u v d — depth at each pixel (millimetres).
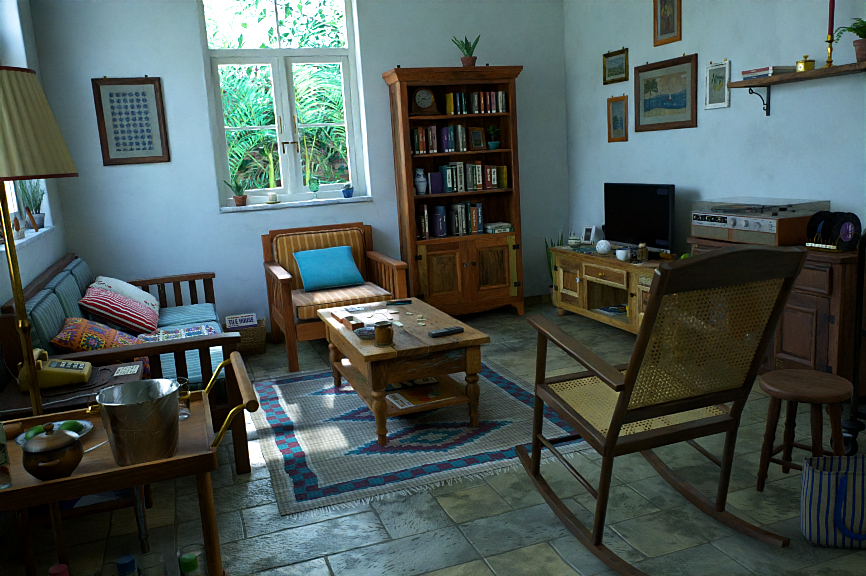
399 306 4081
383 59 5290
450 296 5444
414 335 3407
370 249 5369
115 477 1307
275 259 5115
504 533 2466
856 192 3455
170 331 3807
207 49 4991
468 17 5462
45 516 2363
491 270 5529
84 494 1294
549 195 5930
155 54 4768
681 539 2363
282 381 4310
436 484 2855
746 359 2182
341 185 5479
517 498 2707
